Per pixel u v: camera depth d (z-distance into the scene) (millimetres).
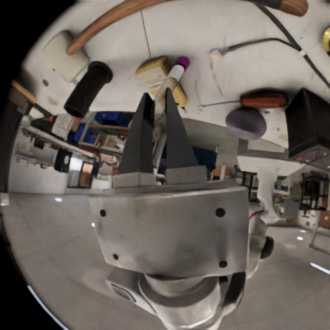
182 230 70
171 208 71
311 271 1088
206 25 61
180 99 175
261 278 1278
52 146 1224
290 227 5060
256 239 433
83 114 111
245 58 96
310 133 98
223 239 69
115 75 132
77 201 2260
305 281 884
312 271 1075
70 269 431
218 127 1727
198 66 124
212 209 71
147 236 69
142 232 70
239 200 71
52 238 564
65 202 1742
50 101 128
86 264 690
